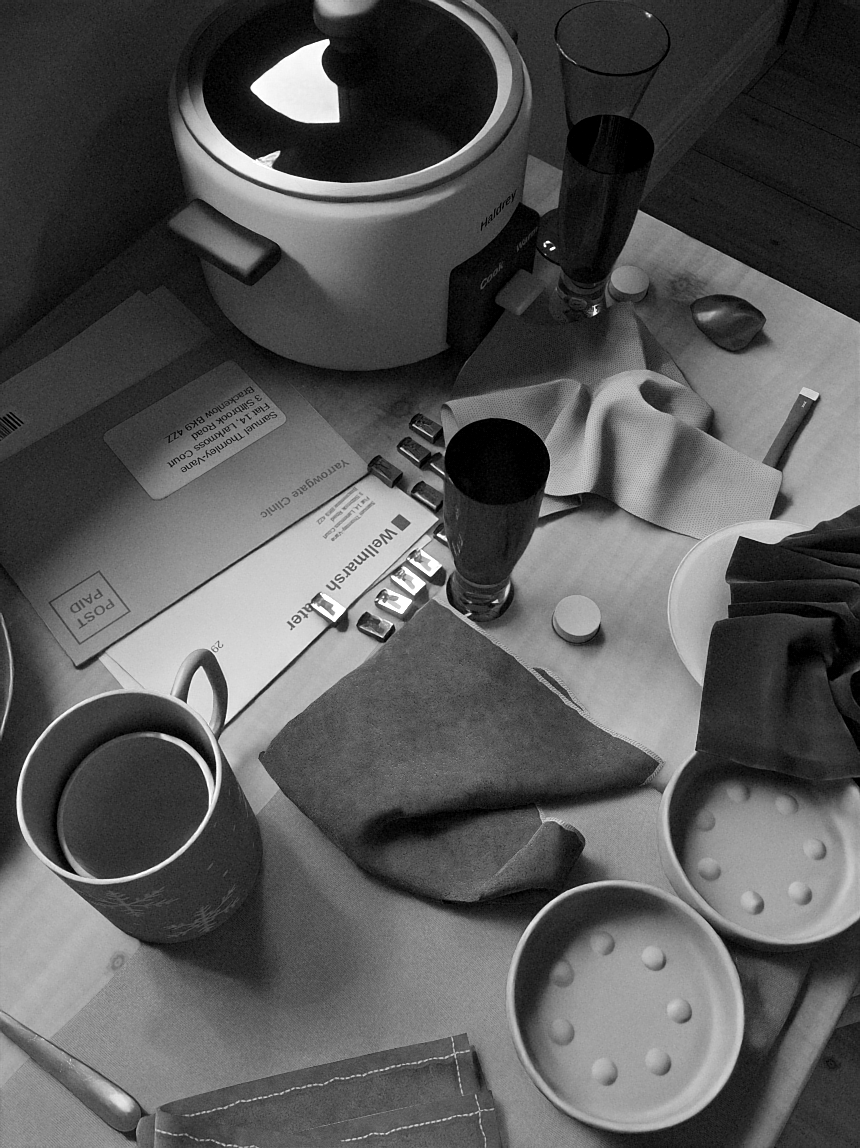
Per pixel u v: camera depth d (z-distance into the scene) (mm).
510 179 677
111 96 783
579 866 614
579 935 590
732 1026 551
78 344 787
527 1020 570
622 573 707
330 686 666
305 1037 569
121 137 813
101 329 794
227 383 769
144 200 872
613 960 584
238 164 633
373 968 586
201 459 738
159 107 829
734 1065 536
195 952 587
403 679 646
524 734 638
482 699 645
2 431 749
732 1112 555
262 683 663
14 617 684
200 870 518
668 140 1859
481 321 731
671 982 580
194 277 823
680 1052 563
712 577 691
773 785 636
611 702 664
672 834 618
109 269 825
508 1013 548
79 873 525
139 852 596
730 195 1922
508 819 618
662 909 589
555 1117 553
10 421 753
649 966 582
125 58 775
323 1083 546
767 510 725
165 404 759
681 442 711
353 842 595
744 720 629
